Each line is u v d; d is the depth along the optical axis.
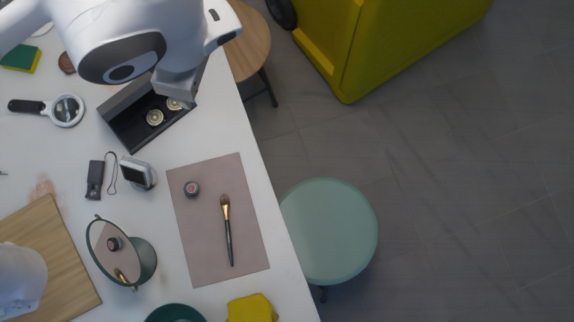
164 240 1.328
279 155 2.193
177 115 1.398
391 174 2.187
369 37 1.724
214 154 1.393
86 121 1.407
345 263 1.626
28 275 1.197
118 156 1.384
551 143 2.249
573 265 2.103
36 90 1.427
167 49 0.685
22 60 1.416
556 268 2.098
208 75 1.454
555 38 2.397
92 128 1.402
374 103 2.270
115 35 0.607
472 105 2.284
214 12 0.744
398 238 2.115
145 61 0.647
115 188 1.360
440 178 2.189
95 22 0.605
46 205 1.329
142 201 1.353
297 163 2.187
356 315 2.028
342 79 2.116
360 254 1.635
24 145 1.383
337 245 1.642
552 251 2.118
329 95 2.273
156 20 0.615
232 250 1.324
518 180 2.197
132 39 0.616
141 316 1.275
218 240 1.330
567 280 2.085
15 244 1.296
